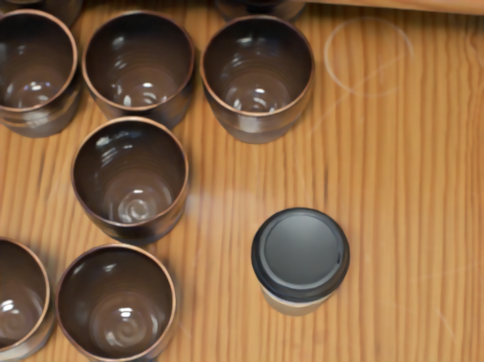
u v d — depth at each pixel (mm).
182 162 802
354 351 857
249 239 880
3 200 890
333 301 867
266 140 869
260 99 900
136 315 857
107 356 838
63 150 900
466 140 899
